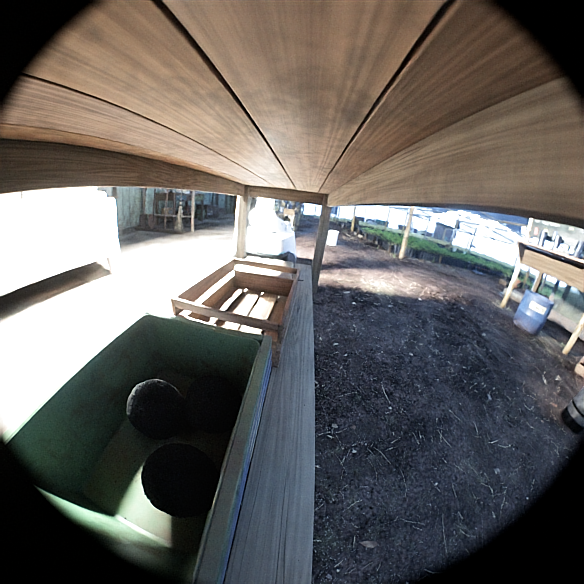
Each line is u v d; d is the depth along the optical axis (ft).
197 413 0.709
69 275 3.196
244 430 0.534
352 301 4.627
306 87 0.412
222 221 16.656
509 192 0.221
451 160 0.402
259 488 0.647
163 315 1.072
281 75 0.360
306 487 0.678
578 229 1.817
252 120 0.708
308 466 0.816
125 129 0.595
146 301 3.202
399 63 0.229
